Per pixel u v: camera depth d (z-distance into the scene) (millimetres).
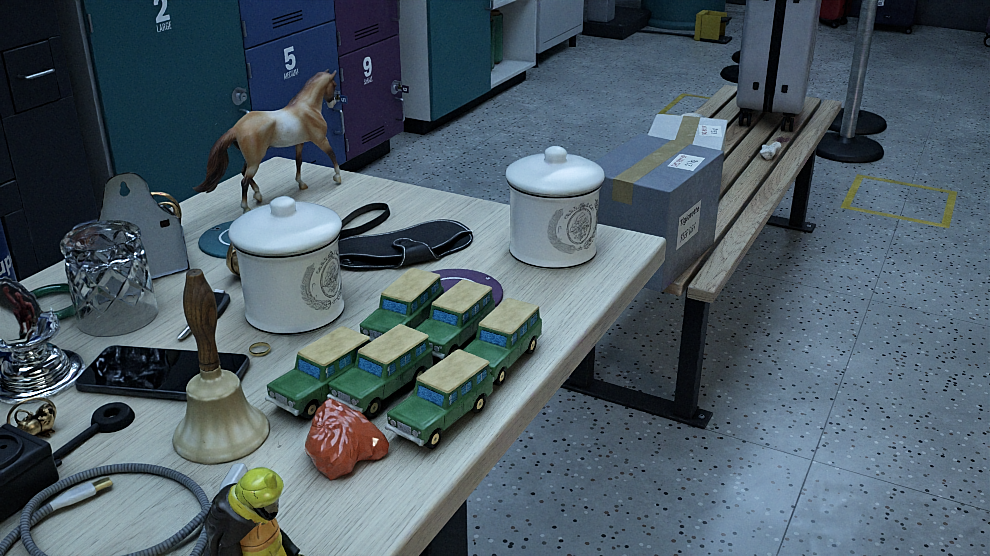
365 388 811
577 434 2339
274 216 928
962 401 2447
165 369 874
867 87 5021
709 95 4877
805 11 2798
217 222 1192
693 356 2287
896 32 6174
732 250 2236
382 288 1034
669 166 2066
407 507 720
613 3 6001
